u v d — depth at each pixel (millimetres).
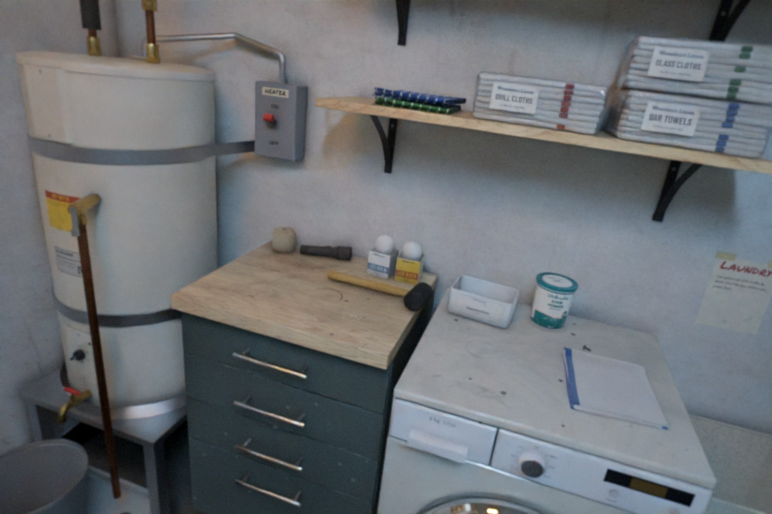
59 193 1189
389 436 1010
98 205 1191
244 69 1474
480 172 1354
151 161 1199
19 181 1368
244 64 1469
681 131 956
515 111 1042
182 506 1593
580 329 1294
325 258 1510
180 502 1606
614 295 1346
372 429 1156
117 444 1806
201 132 1306
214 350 1234
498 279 1437
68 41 1419
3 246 1363
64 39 1406
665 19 1111
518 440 910
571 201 1303
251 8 1406
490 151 1327
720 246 1225
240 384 1244
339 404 1163
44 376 1576
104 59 1168
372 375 1105
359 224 1520
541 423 911
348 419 1169
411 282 1398
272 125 1425
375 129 1407
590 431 905
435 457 988
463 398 957
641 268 1302
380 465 1226
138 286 1296
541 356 1141
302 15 1367
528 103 1029
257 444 1296
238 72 1483
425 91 1330
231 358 1225
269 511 1370
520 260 1398
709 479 822
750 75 898
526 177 1320
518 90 1027
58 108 1099
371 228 1512
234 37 1403
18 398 1503
